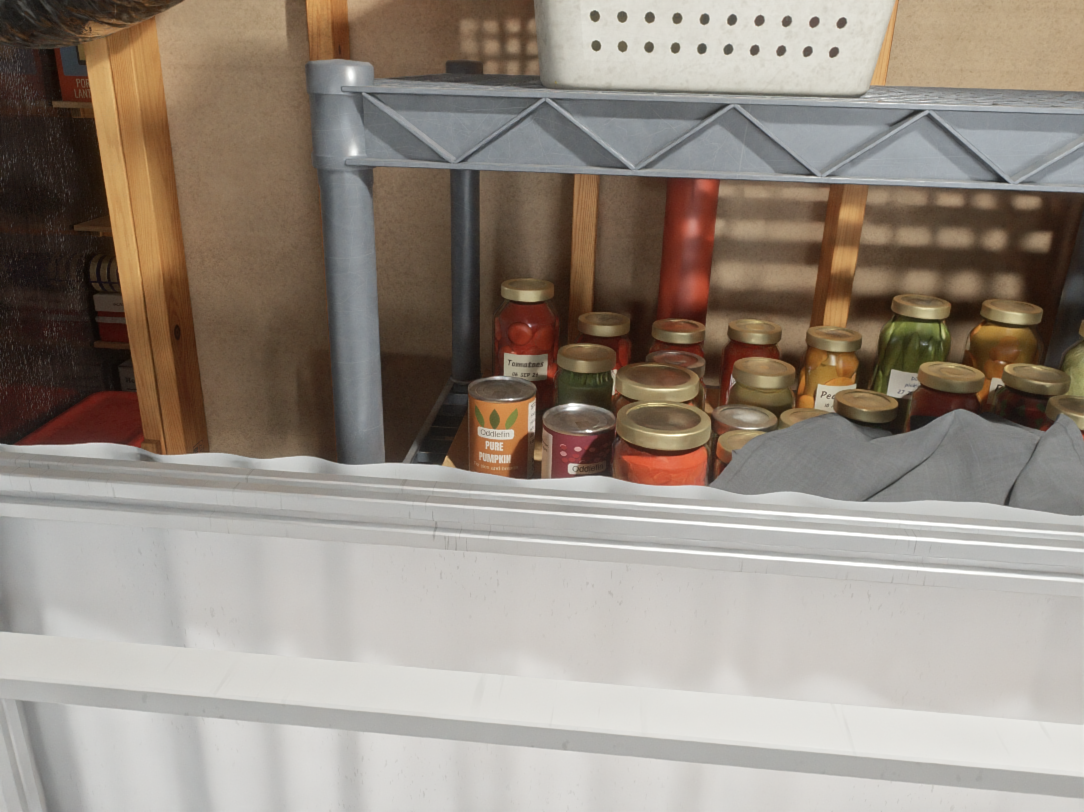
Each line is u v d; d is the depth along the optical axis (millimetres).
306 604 797
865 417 992
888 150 646
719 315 1510
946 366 1048
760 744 421
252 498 685
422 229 1502
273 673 459
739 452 853
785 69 682
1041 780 412
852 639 738
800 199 1428
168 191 1485
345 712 439
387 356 1593
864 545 647
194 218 1531
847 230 1353
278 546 767
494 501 677
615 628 768
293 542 771
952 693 762
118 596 814
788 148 639
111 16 1097
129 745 871
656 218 1460
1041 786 413
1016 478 806
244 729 852
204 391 1652
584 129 647
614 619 766
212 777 865
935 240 1433
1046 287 1444
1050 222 1406
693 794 818
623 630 766
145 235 1457
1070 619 720
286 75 1429
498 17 1368
